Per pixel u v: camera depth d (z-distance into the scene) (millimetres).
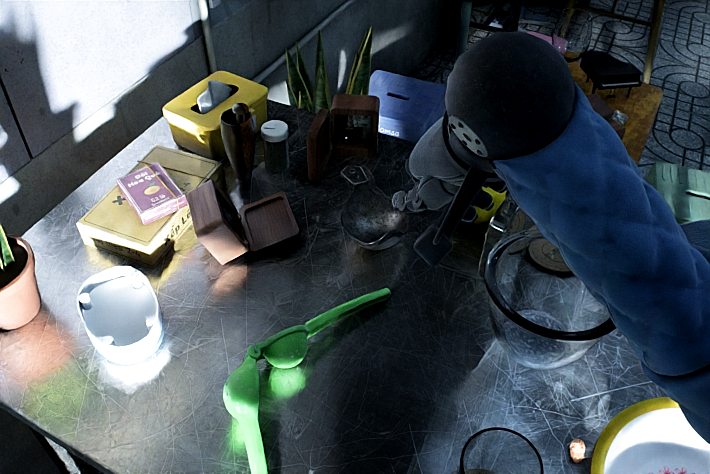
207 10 1247
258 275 824
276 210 881
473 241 870
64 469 1017
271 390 704
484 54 327
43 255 846
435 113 1851
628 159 347
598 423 674
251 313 780
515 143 332
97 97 1081
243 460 645
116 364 725
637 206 338
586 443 658
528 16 2948
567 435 665
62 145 1045
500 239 754
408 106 1834
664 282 351
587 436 664
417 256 850
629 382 711
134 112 1181
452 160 417
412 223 894
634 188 337
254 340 752
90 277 773
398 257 848
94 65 1048
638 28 2926
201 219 795
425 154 483
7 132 933
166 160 929
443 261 844
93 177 963
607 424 623
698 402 371
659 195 353
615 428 618
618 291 358
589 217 341
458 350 743
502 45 324
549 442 659
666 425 636
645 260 344
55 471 1312
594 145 332
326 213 908
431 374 720
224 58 1383
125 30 1085
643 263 345
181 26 1216
